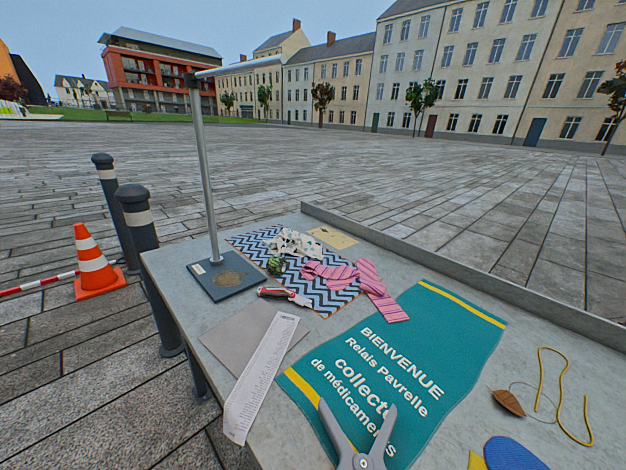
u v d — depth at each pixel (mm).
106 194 1707
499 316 653
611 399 463
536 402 447
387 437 356
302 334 557
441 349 544
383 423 371
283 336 549
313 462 353
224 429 405
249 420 395
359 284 746
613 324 566
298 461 353
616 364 536
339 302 666
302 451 364
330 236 1044
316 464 351
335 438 352
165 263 790
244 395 430
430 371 494
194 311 607
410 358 519
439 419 413
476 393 459
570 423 420
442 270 826
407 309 656
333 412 414
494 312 667
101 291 1746
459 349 547
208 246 907
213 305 629
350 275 766
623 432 412
